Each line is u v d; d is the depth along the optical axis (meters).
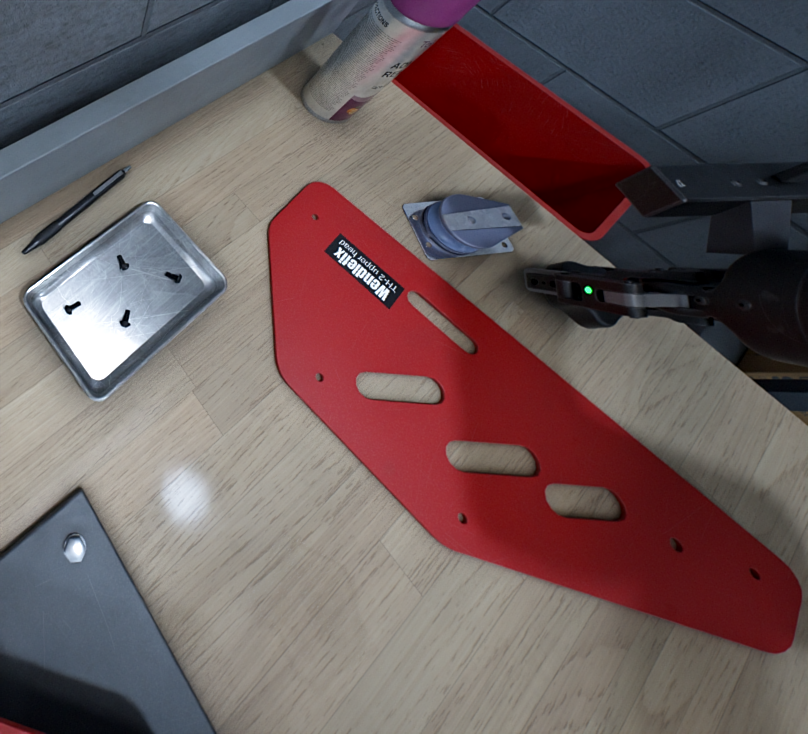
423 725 0.268
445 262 0.413
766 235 0.274
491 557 0.306
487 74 0.973
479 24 1.045
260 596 0.292
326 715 0.268
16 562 0.286
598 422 0.352
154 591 0.291
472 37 0.967
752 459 0.349
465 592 0.300
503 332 0.381
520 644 0.289
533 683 0.280
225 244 0.409
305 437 0.338
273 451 0.332
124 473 0.320
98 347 0.357
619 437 0.347
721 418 0.362
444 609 0.295
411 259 0.409
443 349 0.372
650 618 0.299
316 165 0.456
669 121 0.861
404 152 0.471
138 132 0.425
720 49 0.767
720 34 0.759
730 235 0.284
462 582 0.302
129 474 0.320
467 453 0.339
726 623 0.297
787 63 0.717
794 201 0.276
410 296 0.396
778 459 0.350
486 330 0.381
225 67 0.421
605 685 0.282
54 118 0.393
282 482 0.323
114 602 0.280
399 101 0.504
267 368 0.360
